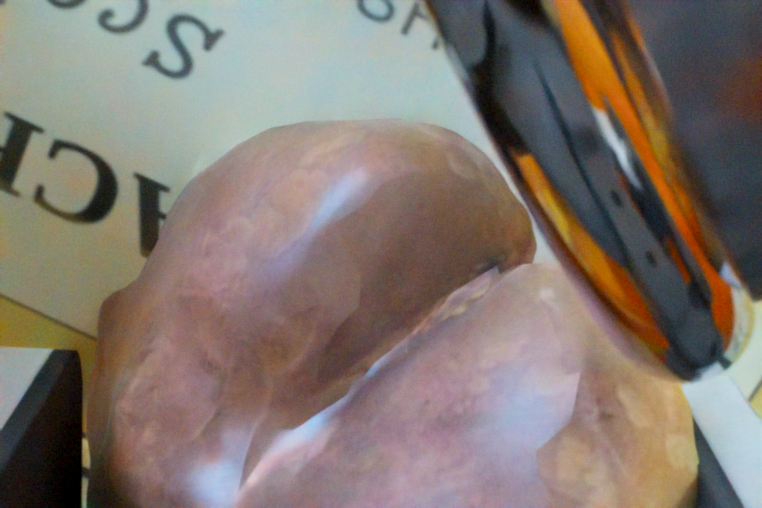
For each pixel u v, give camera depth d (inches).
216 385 4.97
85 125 5.86
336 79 5.63
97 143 5.88
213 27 5.61
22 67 5.79
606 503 4.34
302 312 4.86
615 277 2.36
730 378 5.27
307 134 5.16
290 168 5.05
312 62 5.61
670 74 2.22
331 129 5.12
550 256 5.80
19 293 6.22
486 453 4.44
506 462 4.41
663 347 2.57
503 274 4.87
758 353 5.85
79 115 5.84
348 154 4.93
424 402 4.62
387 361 4.83
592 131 2.14
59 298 6.21
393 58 5.56
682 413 4.50
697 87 2.24
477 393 4.52
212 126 5.78
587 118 2.13
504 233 4.91
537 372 4.46
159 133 5.83
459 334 4.71
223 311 4.97
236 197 5.12
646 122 2.18
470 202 4.87
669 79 2.22
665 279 2.38
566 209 2.25
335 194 4.89
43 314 6.25
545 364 4.46
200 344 5.04
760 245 2.57
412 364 4.76
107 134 5.86
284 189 5.01
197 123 5.78
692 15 2.16
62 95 5.82
